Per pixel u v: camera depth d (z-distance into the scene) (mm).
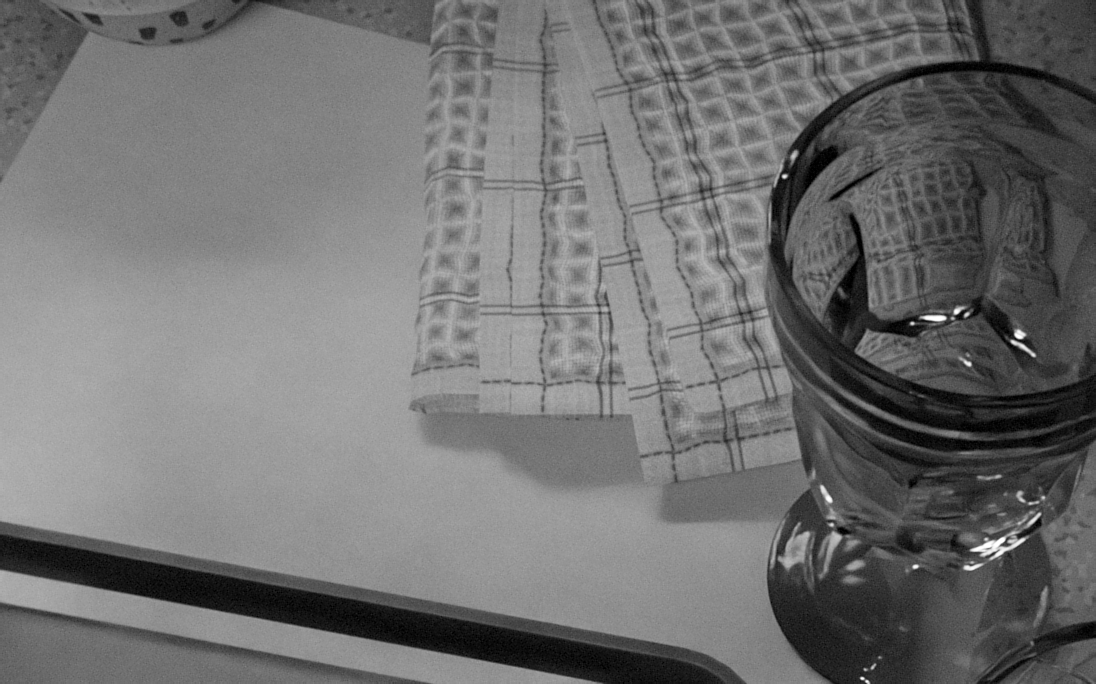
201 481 553
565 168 575
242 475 554
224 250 585
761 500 551
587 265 561
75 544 386
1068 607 537
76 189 594
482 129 587
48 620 333
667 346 546
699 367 541
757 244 557
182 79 611
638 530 547
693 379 540
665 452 542
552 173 574
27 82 611
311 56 615
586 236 565
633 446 558
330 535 546
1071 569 542
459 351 556
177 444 558
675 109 576
